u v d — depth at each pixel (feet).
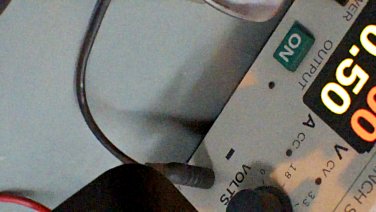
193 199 1.556
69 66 1.361
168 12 1.408
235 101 1.534
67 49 1.341
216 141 1.545
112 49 1.388
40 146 1.418
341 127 1.408
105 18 1.347
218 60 1.528
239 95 1.531
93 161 1.500
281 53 1.475
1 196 1.417
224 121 1.541
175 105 1.532
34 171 1.440
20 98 1.344
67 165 1.472
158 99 1.502
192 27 1.453
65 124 1.421
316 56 1.453
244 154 1.507
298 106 1.459
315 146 1.430
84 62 1.355
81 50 1.351
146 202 0.171
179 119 1.556
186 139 1.594
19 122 1.368
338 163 1.401
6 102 1.334
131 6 1.361
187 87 1.523
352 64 1.411
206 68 1.523
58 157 1.452
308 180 1.428
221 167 1.531
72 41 1.338
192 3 1.425
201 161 1.558
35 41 1.301
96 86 1.412
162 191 0.177
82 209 0.176
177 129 1.567
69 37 1.331
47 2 1.275
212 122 1.607
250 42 1.546
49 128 1.407
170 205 0.174
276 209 1.420
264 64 1.510
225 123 1.539
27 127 1.382
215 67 1.533
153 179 0.178
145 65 1.443
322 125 1.428
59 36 1.320
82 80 1.370
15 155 1.400
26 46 1.298
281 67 1.489
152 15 1.394
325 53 1.444
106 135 1.483
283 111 1.474
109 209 0.171
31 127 1.387
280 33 1.500
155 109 1.511
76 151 1.466
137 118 1.500
